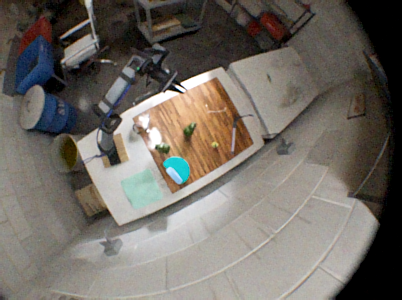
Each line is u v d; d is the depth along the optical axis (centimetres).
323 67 85.3
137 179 83.6
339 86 66.9
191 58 180.0
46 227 83.2
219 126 86.1
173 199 83.3
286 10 82.1
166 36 159.4
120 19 185.8
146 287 30.9
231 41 183.5
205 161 84.7
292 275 11.5
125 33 183.0
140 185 83.3
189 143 85.3
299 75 90.5
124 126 85.9
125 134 85.6
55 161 138.4
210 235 48.6
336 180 21.8
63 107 139.0
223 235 44.1
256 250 28.1
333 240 9.0
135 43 181.4
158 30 152.0
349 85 44.5
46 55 106.3
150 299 24.6
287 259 17.1
